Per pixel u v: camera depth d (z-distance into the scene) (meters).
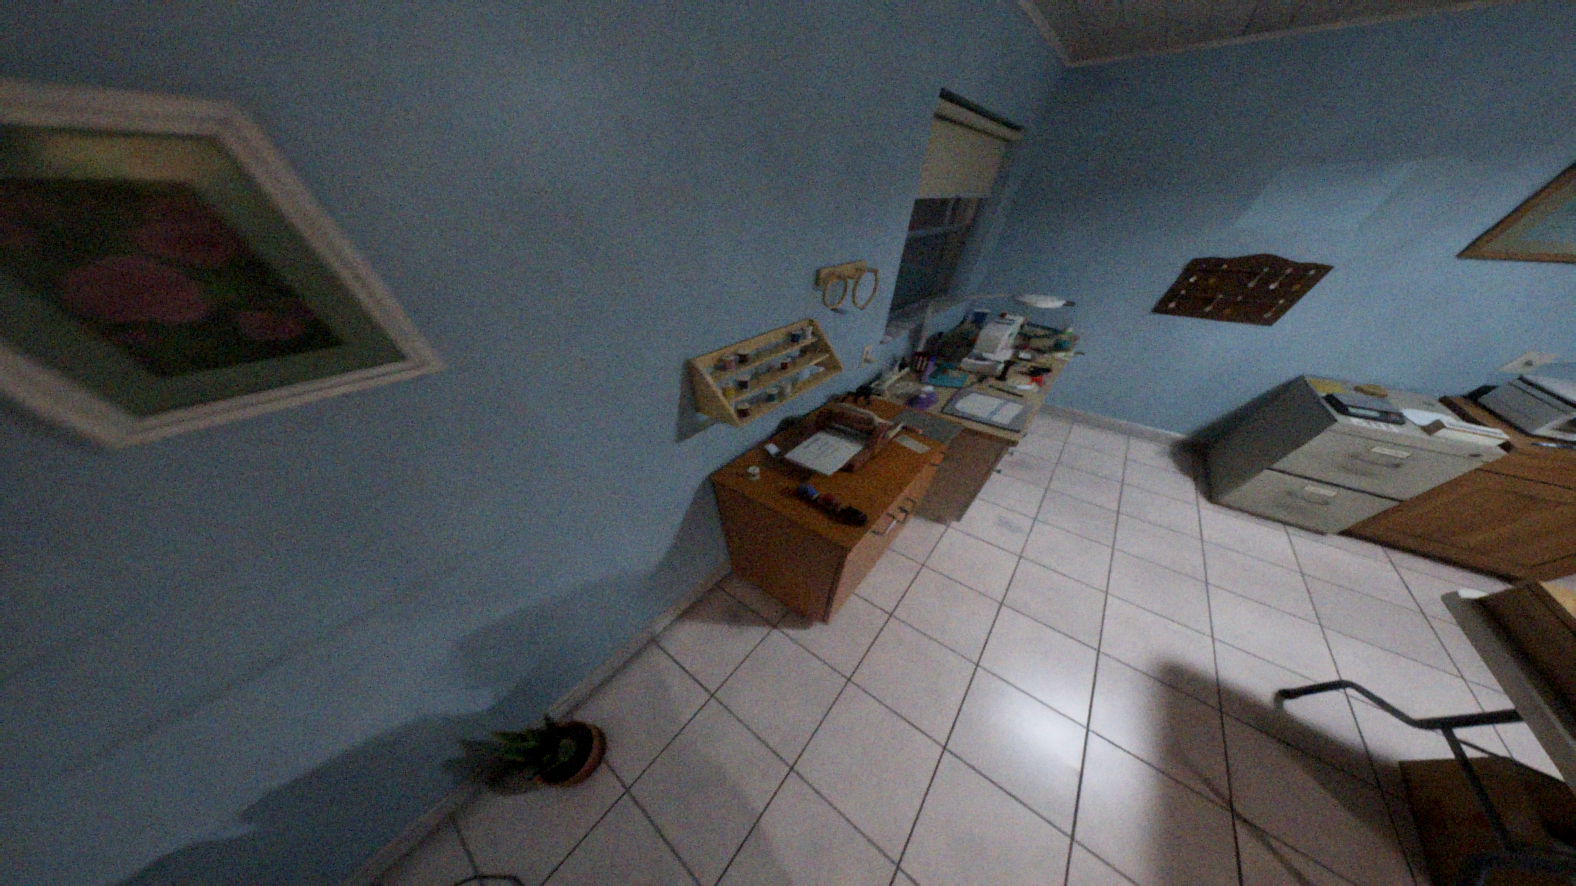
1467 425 1.373
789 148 0.771
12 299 0.280
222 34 0.298
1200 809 0.977
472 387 0.550
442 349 0.501
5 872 0.433
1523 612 0.750
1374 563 1.625
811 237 0.960
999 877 0.880
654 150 0.579
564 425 0.692
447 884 0.874
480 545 0.683
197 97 0.293
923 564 1.630
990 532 1.782
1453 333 1.574
